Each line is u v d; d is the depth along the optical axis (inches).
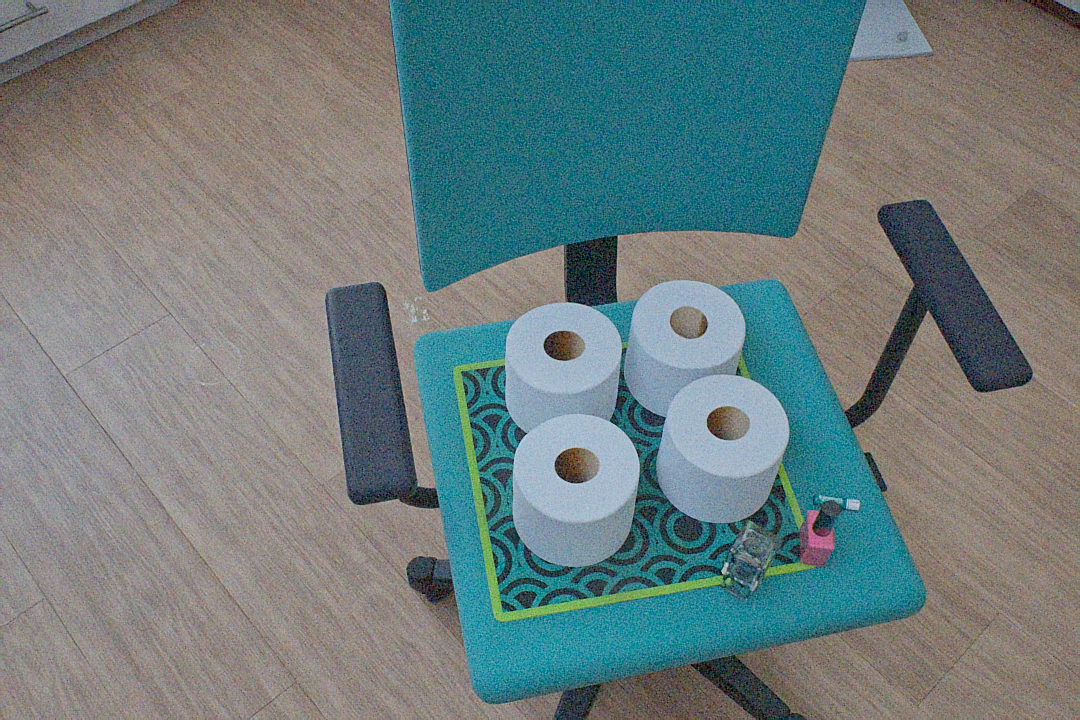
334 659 53.32
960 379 64.45
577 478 38.92
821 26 34.91
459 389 42.83
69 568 56.16
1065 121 79.33
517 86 35.26
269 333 66.04
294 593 55.47
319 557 56.75
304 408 62.62
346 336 34.77
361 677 52.77
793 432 41.88
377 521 58.11
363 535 57.58
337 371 34.01
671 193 41.45
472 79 34.09
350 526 57.90
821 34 35.15
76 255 69.89
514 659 36.11
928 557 57.12
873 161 76.30
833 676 53.05
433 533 57.70
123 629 54.13
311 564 56.49
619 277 69.19
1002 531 58.13
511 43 33.74
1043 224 72.64
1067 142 77.88
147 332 65.98
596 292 48.05
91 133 77.27
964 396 63.68
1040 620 54.96
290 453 60.71
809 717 51.78
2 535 57.29
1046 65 83.47
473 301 67.80
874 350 65.74
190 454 60.59
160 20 85.73
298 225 71.75
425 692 52.35
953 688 52.72
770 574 38.01
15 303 67.31
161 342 65.51
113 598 55.16
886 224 38.57
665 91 37.25
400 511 58.51
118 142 76.69
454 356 44.00
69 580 55.74
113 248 70.33
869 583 37.96
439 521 58.16
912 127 78.64
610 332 40.22
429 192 36.82
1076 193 74.57
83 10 79.64
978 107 80.17
